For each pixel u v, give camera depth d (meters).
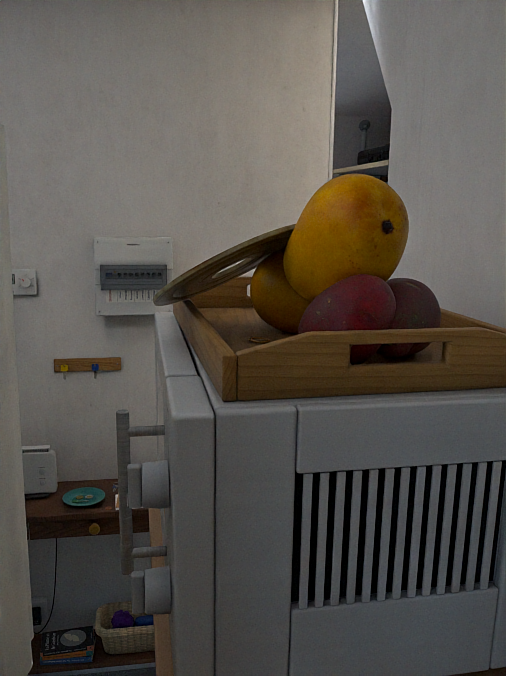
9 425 1.020
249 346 0.615
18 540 1.065
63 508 1.971
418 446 0.480
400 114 1.000
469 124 0.793
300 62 2.042
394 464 0.479
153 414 2.196
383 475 0.493
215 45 1.985
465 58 0.798
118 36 1.929
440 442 0.483
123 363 2.141
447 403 0.477
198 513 0.460
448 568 0.522
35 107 1.929
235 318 0.769
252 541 0.471
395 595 0.505
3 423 0.997
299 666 0.502
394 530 0.505
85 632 2.164
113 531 1.999
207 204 2.082
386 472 0.481
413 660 0.521
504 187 0.721
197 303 0.841
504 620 0.529
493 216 0.745
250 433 0.453
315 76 2.059
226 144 2.054
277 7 1.994
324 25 2.031
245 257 0.637
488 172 0.753
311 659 0.502
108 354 2.125
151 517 0.829
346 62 3.001
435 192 0.890
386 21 1.045
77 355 2.107
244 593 0.479
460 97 0.813
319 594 0.492
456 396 0.493
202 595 0.474
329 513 0.491
